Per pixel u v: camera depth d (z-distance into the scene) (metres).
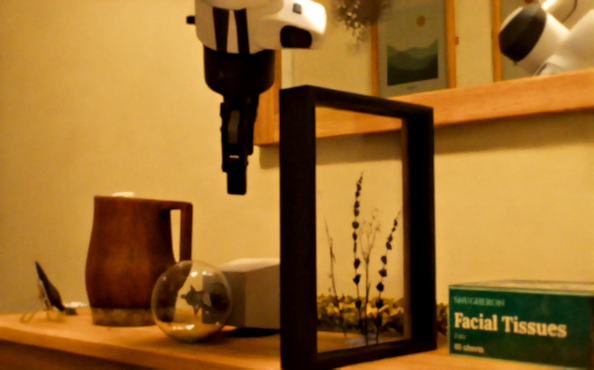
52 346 1.046
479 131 1.039
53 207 1.749
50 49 1.784
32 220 1.809
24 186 1.840
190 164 1.435
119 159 1.585
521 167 0.996
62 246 1.718
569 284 0.832
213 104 1.399
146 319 1.118
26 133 1.843
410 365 0.780
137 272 1.108
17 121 1.874
